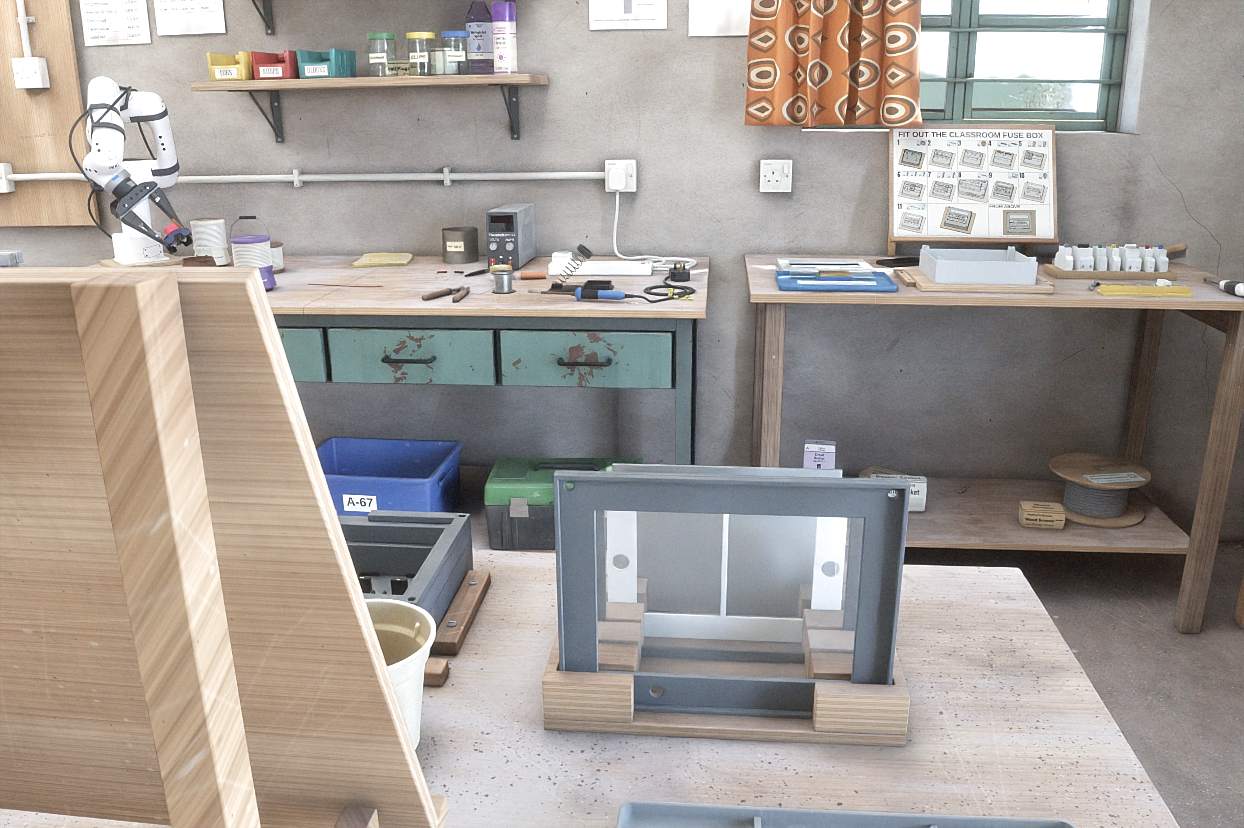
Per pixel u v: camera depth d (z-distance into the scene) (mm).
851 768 617
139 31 2772
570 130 2747
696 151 2730
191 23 2751
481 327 2195
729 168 2736
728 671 710
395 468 2799
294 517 329
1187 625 2412
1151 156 2614
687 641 686
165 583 277
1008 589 840
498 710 681
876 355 2855
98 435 265
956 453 2919
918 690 698
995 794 590
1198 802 1829
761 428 2367
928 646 755
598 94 2710
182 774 298
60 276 277
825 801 588
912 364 2853
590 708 650
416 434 3072
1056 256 2461
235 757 308
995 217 2575
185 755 295
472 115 2761
